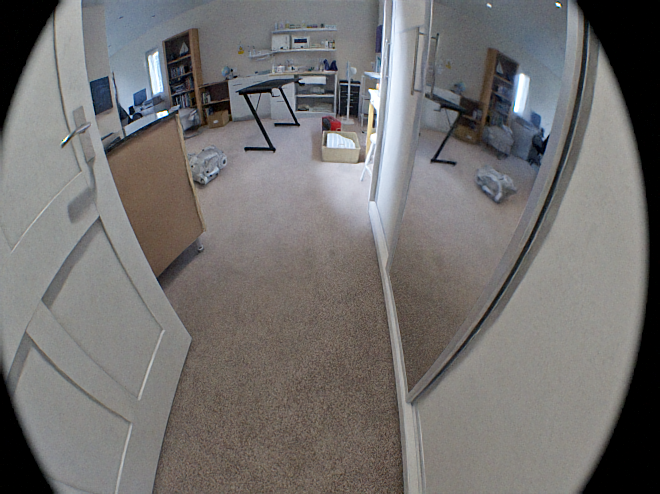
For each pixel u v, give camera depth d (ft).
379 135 4.825
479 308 1.333
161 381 2.462
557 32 0.344
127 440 1.543
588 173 0.457
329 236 5.347
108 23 4.933
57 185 0.946
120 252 1.865
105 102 5.531
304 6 10.167
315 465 2.288
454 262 1.773
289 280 4.447
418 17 2.165
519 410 0.829
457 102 1.546
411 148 2.791
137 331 2.143
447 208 1.911
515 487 0.600
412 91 2.280
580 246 0.549
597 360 0.350
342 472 2.215
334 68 11.582
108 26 5.224
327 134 9.002
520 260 1.029
